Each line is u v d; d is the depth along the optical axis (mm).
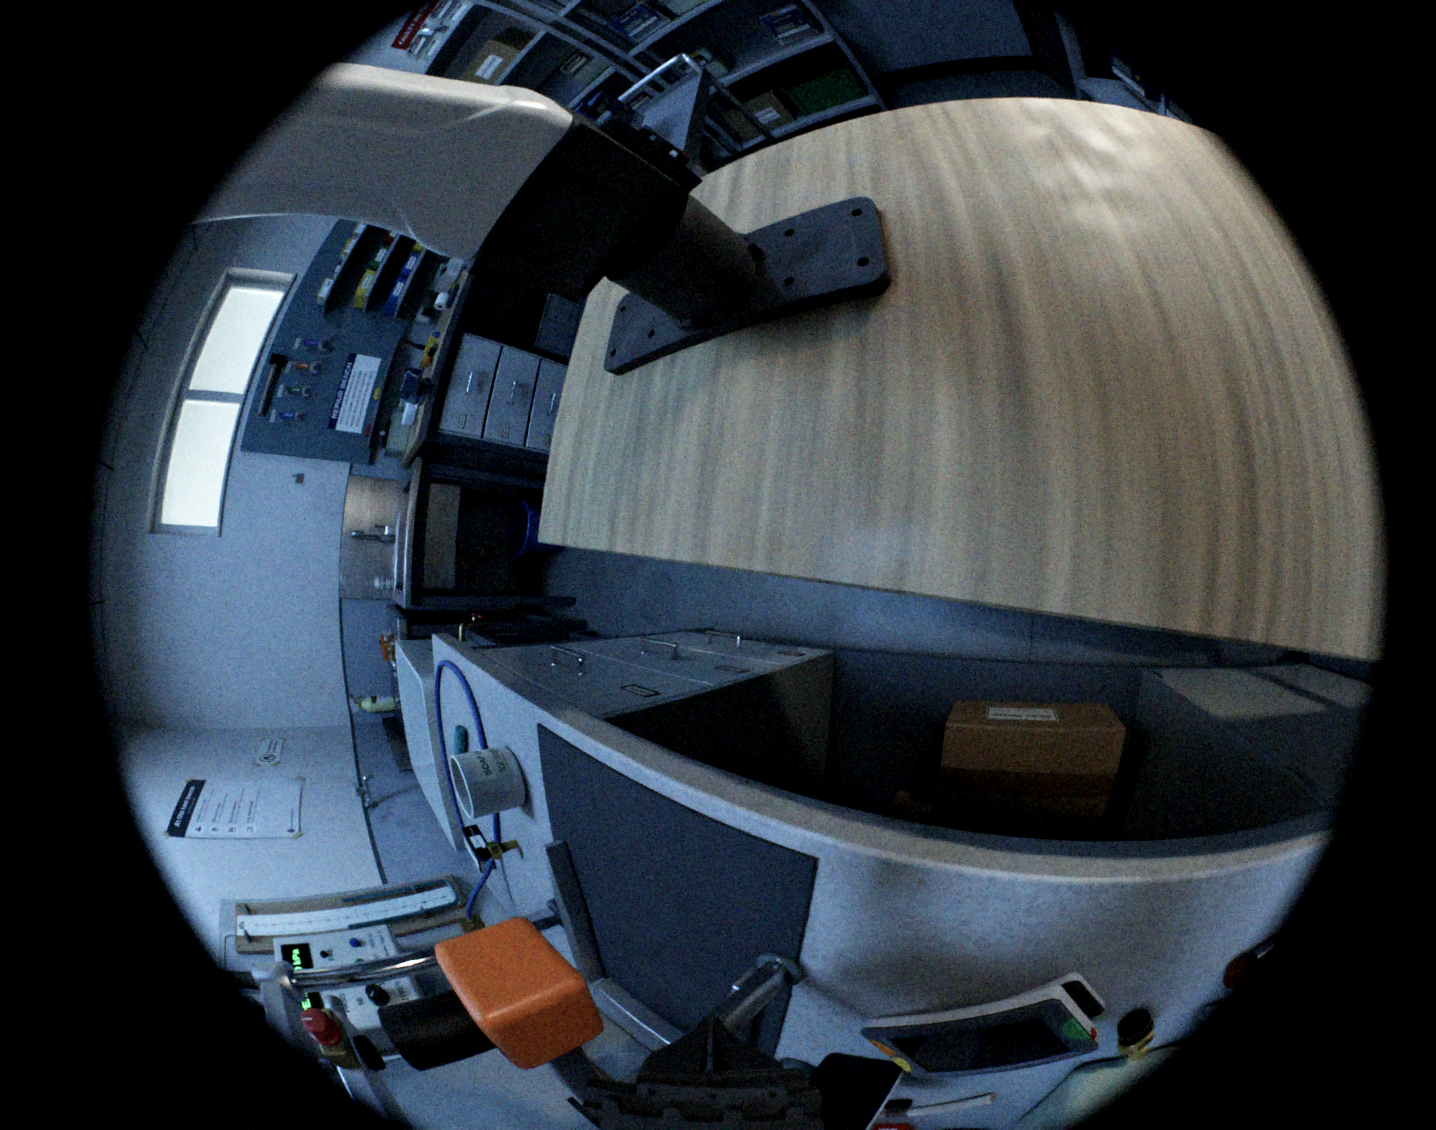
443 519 1380
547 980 57
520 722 390
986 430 127
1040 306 107
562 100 934
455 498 1419
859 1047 138
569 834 328
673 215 136
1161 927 56
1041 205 94
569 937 310
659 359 235
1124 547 95
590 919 321
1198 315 58
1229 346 51
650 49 673
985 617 882
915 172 129
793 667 798
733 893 208
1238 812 117
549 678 584
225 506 718
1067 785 485
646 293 169
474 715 476
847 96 860
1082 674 616
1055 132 70
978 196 112
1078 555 106
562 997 55
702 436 209
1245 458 56
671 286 163
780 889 189
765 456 185
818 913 177
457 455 1589
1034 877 114
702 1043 87
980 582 129
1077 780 472
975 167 109
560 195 87
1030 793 524
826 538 166
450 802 720
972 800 589
